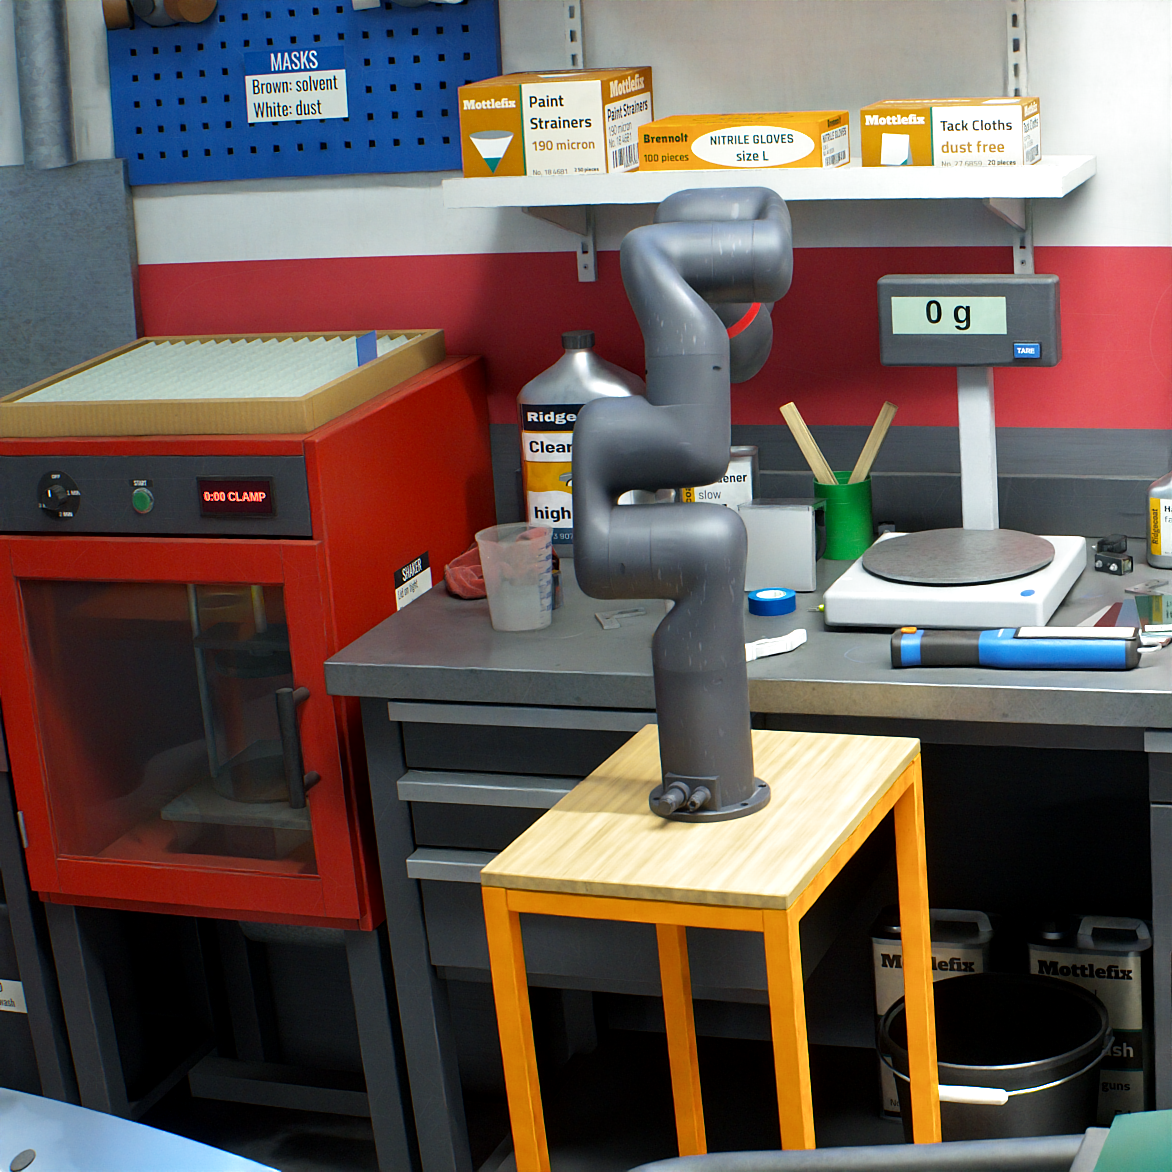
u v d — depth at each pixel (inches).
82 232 141.96
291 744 122.66
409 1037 126.33
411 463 131.84
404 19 135.46
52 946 133.36
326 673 119.33
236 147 139.35
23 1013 141.55
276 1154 148.02
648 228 103.83
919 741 113.11
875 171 124.23
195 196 141.50
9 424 125.13
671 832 103.04
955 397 136.73
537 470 134.29
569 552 135.32
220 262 142.35
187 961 153.43
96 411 124.14
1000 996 131.44
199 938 152.84
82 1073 135.43
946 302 124.93
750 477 134.22
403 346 134.74
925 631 116.47
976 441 127.69
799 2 132.20
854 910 133.34
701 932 121.43
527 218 138.24
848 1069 144.00
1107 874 142.82
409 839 123.04
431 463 134.26
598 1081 142.84
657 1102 140.34
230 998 153.09
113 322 143.18
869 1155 76.11
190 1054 151.62
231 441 122.15
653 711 117.32
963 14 130.87
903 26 131.60
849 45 132.39
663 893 97.83
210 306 143.23
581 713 117.85
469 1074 154.44
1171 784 114.98
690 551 101.42
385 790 122.53
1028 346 124.55
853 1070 143.87
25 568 125.58
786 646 118.49
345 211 140.06
